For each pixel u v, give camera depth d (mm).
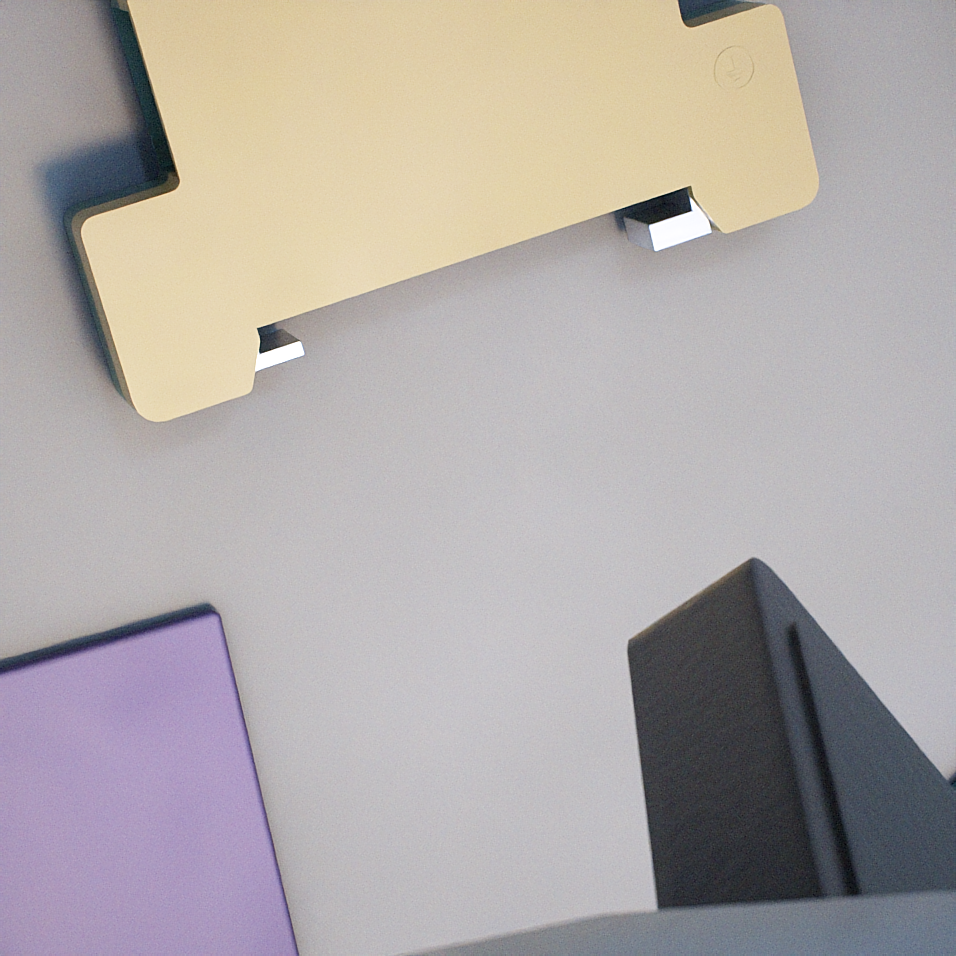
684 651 70
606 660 225
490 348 216
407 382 215
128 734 212
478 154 204
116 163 204
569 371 219
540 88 204
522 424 218
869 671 233
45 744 210
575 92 205
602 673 225
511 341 217
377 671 219
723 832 62
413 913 225
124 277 198
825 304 224
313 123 200
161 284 199
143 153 205
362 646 218
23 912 213
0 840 211
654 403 222
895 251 225
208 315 200
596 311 218
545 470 220
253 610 215
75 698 210
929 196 225
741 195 211
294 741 218
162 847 215
